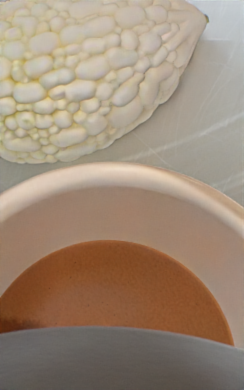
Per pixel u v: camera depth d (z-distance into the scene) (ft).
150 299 0.682
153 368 0.226
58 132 1.545
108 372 0.221
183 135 1.711
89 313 0.679
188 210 0.612
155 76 1.543
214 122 1.697
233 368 0.237
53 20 1.515
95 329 0.251
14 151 1.597
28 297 0.677
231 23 1.696
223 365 0.237
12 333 0.254
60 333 0.249
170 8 1.566
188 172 1.706
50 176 0.595
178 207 0.614
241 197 1.680
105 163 0.600
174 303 0.682
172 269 0.683
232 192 1.684
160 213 0.632
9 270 0.660
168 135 1.718
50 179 0.594
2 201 0.592
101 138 1.586
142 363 0.228
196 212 0.610
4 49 1.518
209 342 0.253
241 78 1.688
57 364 0.226
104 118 1.551
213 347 0.249
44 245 0.664
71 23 1.515
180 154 1.711
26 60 1.514
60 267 0.680
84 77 1.506
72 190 0.599
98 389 0.211
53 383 0.215
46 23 1.518
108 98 1.529
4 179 1.795
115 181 0.597
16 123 1.538
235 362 0.242
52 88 1.512
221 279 0.660
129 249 0.682
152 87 1.551
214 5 1.705
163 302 0.682
